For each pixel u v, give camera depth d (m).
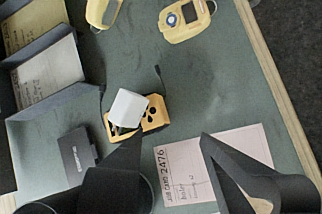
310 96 1.153
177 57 0.412
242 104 0.367
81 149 0.457
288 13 1.212
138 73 0.439
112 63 0.462
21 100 0.505
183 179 0.393
